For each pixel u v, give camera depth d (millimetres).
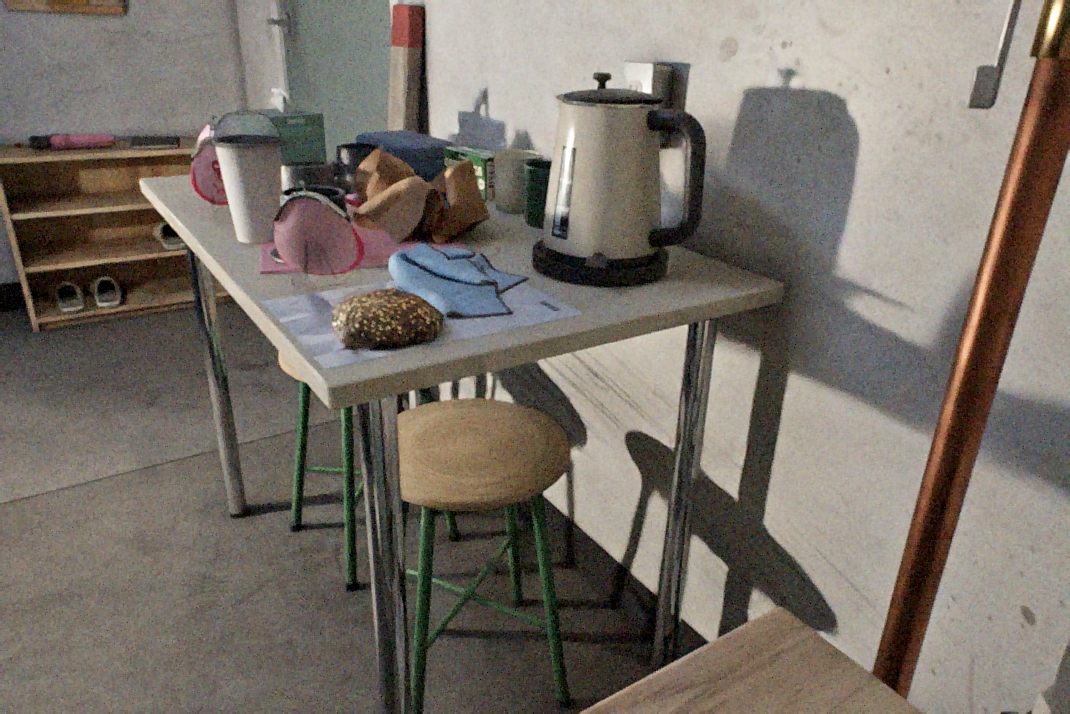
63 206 2644
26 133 2700
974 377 384
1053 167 341
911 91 817
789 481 1068
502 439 1188
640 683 219
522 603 1494
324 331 794
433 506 1045
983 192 777
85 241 2893
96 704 1265
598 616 1476
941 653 924
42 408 2172
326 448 2014
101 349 2552
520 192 1276
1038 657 827
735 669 225
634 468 1367
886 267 881
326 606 1481
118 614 1450
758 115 988
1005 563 836
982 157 771
